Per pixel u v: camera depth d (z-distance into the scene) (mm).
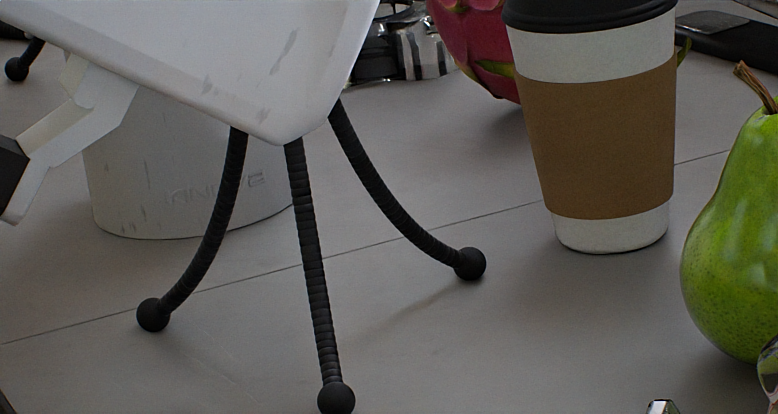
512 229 921
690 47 1117
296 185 793
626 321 820
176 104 940
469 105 1082
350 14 566
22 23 548
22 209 568
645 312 826
